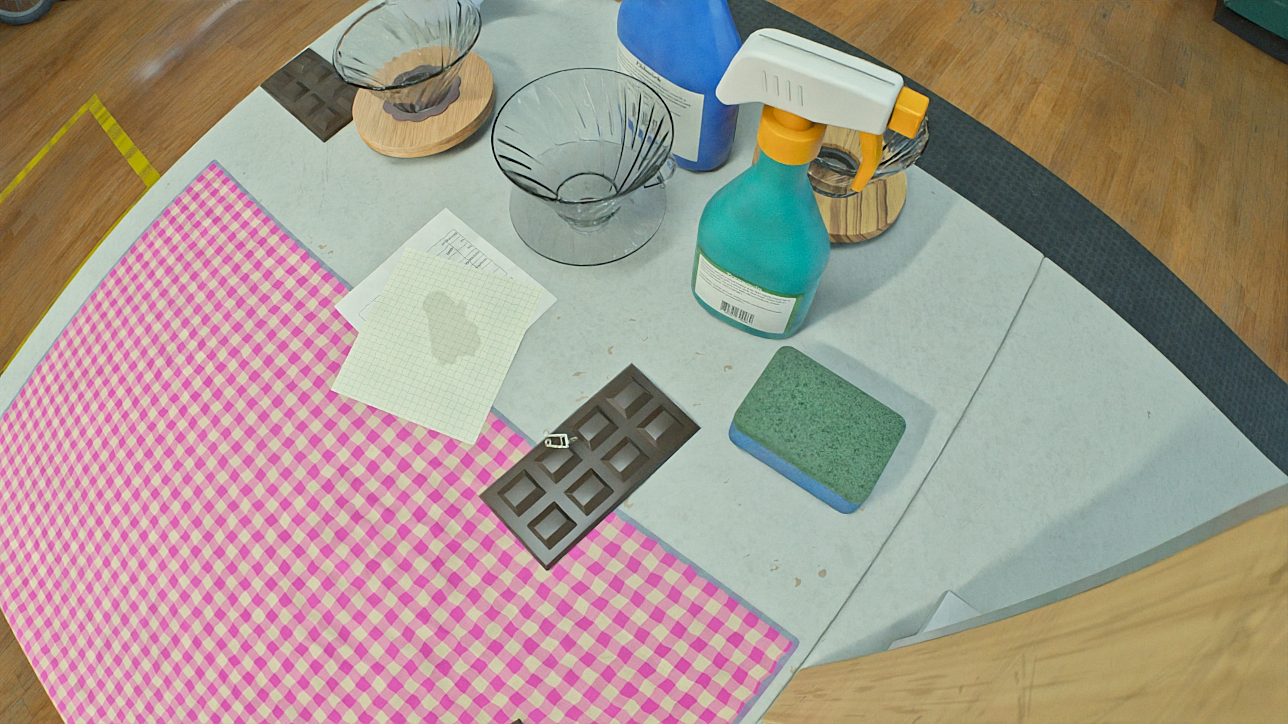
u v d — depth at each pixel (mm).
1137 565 135
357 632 417
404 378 487
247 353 496
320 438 469
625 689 405
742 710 399
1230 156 1794
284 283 521
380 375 488
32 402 477
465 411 478
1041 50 1920
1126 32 2031
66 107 1906
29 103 1946
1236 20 2083
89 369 491
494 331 502
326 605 423
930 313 509
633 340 500
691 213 544
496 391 484
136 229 551
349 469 461
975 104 1789
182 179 572
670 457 465
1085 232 1613
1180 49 2032
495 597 428
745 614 424
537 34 631
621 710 400
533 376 490
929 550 438
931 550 438
